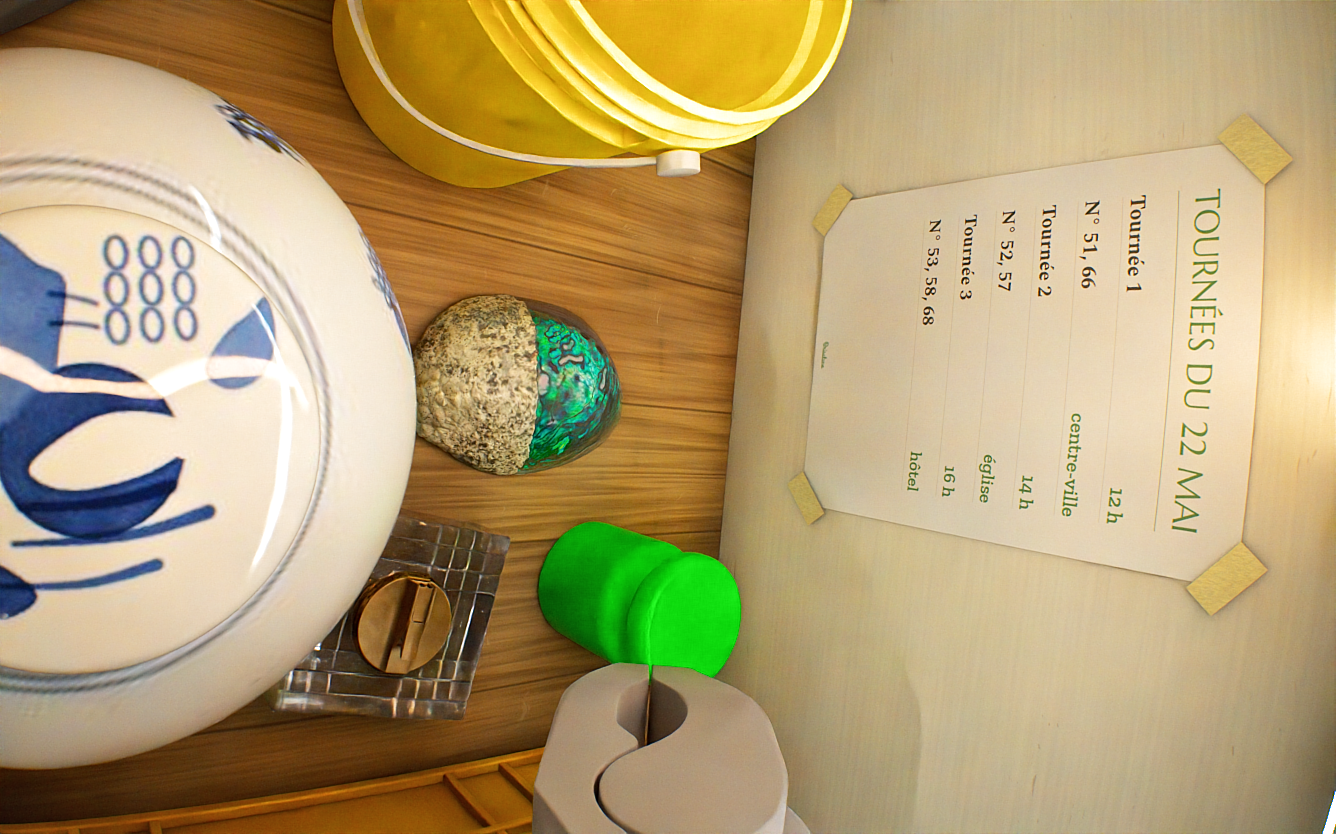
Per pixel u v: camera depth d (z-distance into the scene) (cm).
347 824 34.1
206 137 16.7
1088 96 35.6
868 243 45.8
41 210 11.4
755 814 15.9
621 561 40.6
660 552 41.5
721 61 33.6
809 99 50.5
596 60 23.0
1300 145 27.9
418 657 35.4
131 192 14.8
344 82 35.2
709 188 51.8
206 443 12.8
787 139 52.0
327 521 18.4
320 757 37.2
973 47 40.8
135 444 11.9
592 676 23.7
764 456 51.9
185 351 12.6
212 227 15.9
